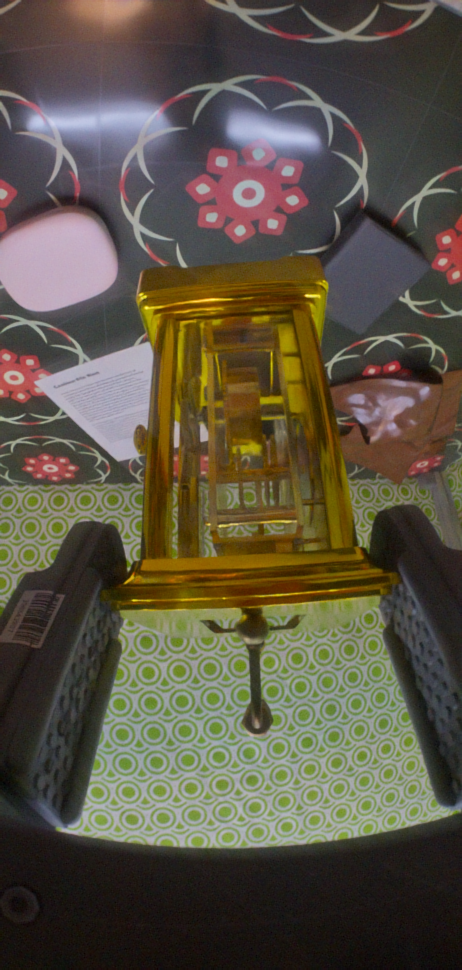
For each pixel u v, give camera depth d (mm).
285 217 282
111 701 533
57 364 408
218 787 499
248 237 298
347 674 604
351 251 293
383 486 770
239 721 550
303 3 126
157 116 197
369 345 429
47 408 474
